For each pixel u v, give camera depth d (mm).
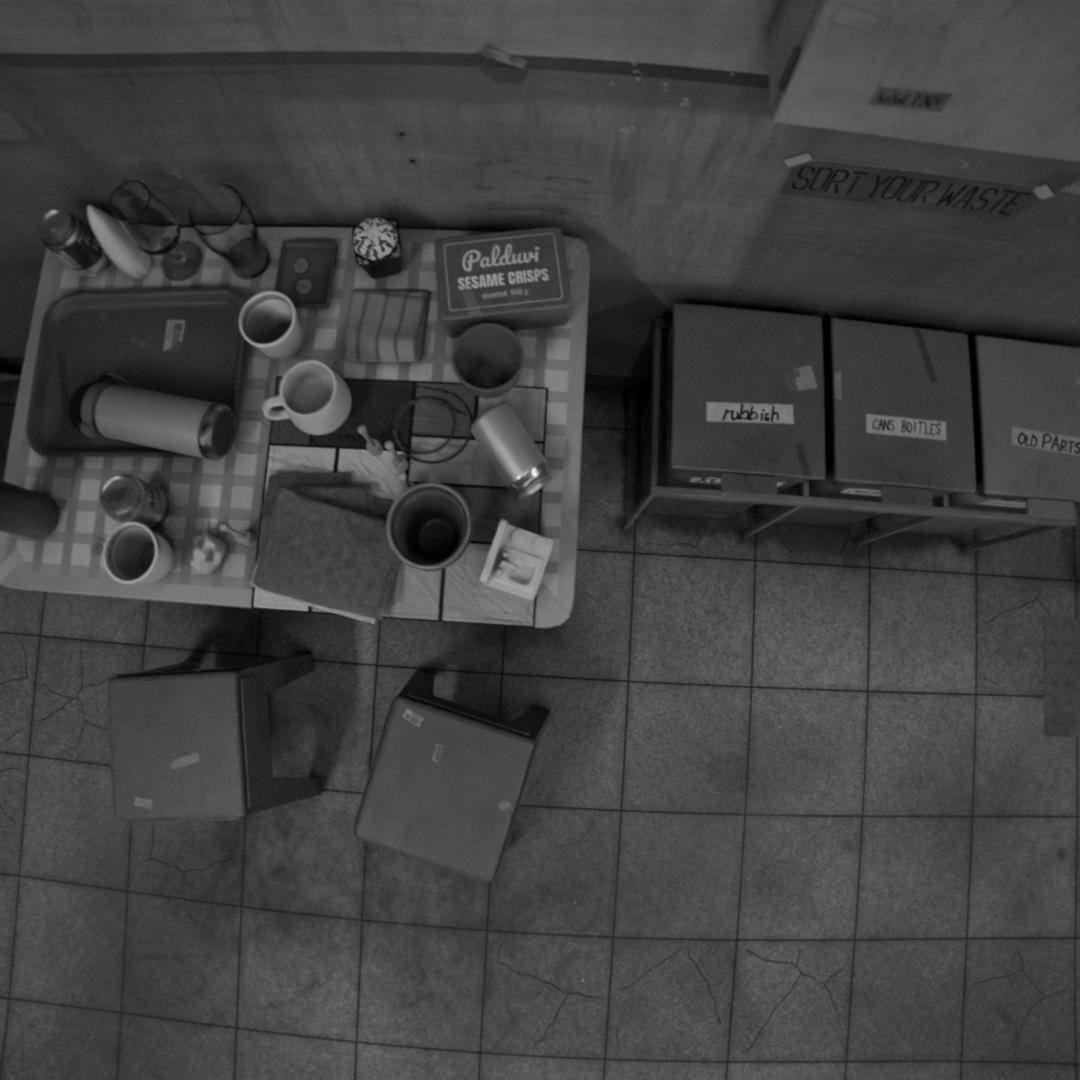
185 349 1136
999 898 1728
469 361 1110
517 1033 1689
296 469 1113
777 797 1763
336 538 1052
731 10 713
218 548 1070
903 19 575
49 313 1127
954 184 949
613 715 1788
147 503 1017
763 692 1795
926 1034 1686
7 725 1776
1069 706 1786
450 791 1347
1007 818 1753
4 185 1065
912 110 678
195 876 1733
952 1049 1681
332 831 1750
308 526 1054
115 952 1706
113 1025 1683
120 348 1137
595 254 1241
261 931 1717
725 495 1417
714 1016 1694
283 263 1154
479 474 1113
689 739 1781
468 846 1335
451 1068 1677
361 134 952
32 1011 1685
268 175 1047
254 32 772
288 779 1574
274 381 1132
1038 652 1807
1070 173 898
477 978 1707
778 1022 1692
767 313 1333
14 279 1379
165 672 1392
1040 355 1328
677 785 1767
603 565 1833
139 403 1033
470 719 1370
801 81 659
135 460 1117
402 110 902
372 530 1066
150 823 1748
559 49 787
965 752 1775
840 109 690
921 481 1295
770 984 1704
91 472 1114
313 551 1049
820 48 616
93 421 1047
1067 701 1790
